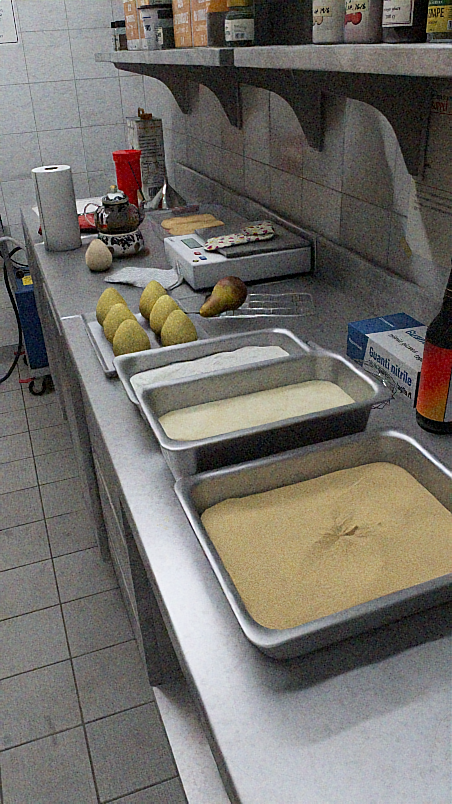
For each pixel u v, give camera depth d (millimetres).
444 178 1085
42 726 1497
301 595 643
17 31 2589
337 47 780
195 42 1500
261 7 1598
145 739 1461
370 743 528
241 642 625
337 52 781
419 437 929
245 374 932
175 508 811
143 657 1389
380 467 819
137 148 2273
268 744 531
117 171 2105
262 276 1530
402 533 712
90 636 1730
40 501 2258
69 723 1503
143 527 781
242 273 1507
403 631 628
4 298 3097
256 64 1009
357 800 487
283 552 695
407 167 1128
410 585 645
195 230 1672
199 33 1463
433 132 1085
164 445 760
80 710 1534
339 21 1003
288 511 754
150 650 1338
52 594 1869
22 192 2900
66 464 2452
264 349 1113
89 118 2852
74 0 2612
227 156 2051
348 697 567
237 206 1971
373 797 488
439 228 1127
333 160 1428
